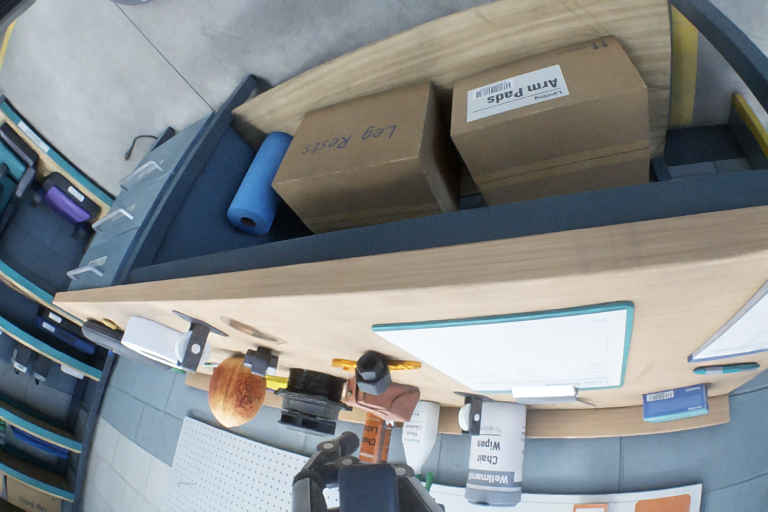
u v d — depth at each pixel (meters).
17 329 1.119
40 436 1.081
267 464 0.897
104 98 1.100
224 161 0.929
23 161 1.228
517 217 0.290
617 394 0.495
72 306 0.715
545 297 0.232
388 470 0.096
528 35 0.615
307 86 0.808
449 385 0.538
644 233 0.196
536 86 0.590
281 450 0.906
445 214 0.327
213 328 0.467
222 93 1.068
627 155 0.585
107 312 0.613
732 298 0.195
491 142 0.632
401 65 0.729
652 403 0.465
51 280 1.632
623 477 0.542
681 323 0.240
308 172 0.715
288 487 0.831
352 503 0.089
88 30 0.818
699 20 0.326
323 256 0.371
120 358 1.632
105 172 1.545
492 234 0.292
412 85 0.761
